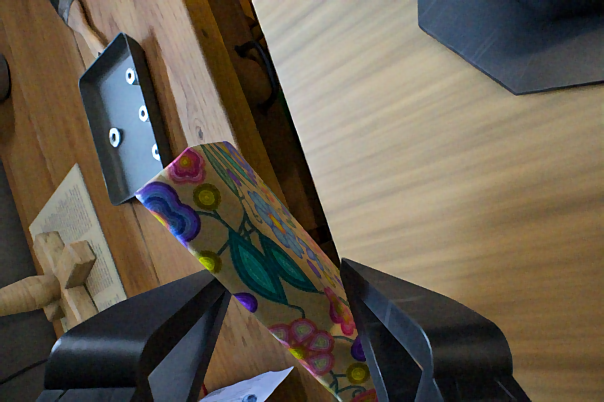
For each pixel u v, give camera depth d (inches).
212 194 4.03
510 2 7.25
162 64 13.24
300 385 11.55
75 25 15.73
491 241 8.45
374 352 4.09
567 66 6.88
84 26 15.37
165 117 13.61
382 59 9.33
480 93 8.12
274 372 11.48
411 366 3.95
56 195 20.52
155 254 15.47
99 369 2.47
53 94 19.04
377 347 4.15
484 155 8.26
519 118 7.75
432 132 8.87
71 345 2.53
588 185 7.23
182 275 14.51
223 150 5.88
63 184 19.73
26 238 25.02
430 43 8.58
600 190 7.13
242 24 18.45
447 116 8.61
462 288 9.01
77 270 18.13
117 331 2.68
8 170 25.10
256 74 17.59
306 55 10.66
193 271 14.02
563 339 7.89
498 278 8.48
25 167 23.08
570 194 7.42
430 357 2.65
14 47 21.21
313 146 11.01
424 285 9.59
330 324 4.64
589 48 6.65
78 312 18.62
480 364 2.65
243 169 6.38
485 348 2.68
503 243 8.31
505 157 8.02
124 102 14.92
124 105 14.95
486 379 2.63
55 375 2.45
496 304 8.60
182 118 13.02
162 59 13.19
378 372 3.91
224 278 4.31
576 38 6.73
